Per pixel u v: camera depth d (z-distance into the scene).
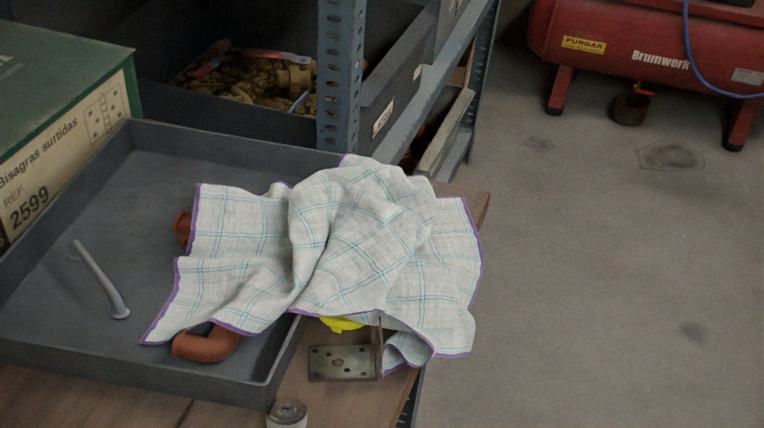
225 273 0.860
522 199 2.347
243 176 1.006
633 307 2.085
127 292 0.859
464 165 2.433
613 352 1.973
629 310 2.076
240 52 1.634
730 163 2.560
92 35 1.366
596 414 1.841
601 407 1.855
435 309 0.858
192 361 0.804
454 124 2.052
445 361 1.908
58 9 1.265
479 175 2.406
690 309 2.098
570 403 1.856
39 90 0.886
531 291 2.092
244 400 0.761
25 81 0.895
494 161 2.460
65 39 0.961
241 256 0.906
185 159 1.019
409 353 0.811
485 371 1.898
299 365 0.814
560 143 2.554
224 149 1.000
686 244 2.273
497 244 2.204
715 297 2.137
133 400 0.768
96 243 0.904
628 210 2.354
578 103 2.722
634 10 2.386
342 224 0.890
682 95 2.815
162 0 1.454
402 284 0.869
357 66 1.067
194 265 0.868
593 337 2.001
